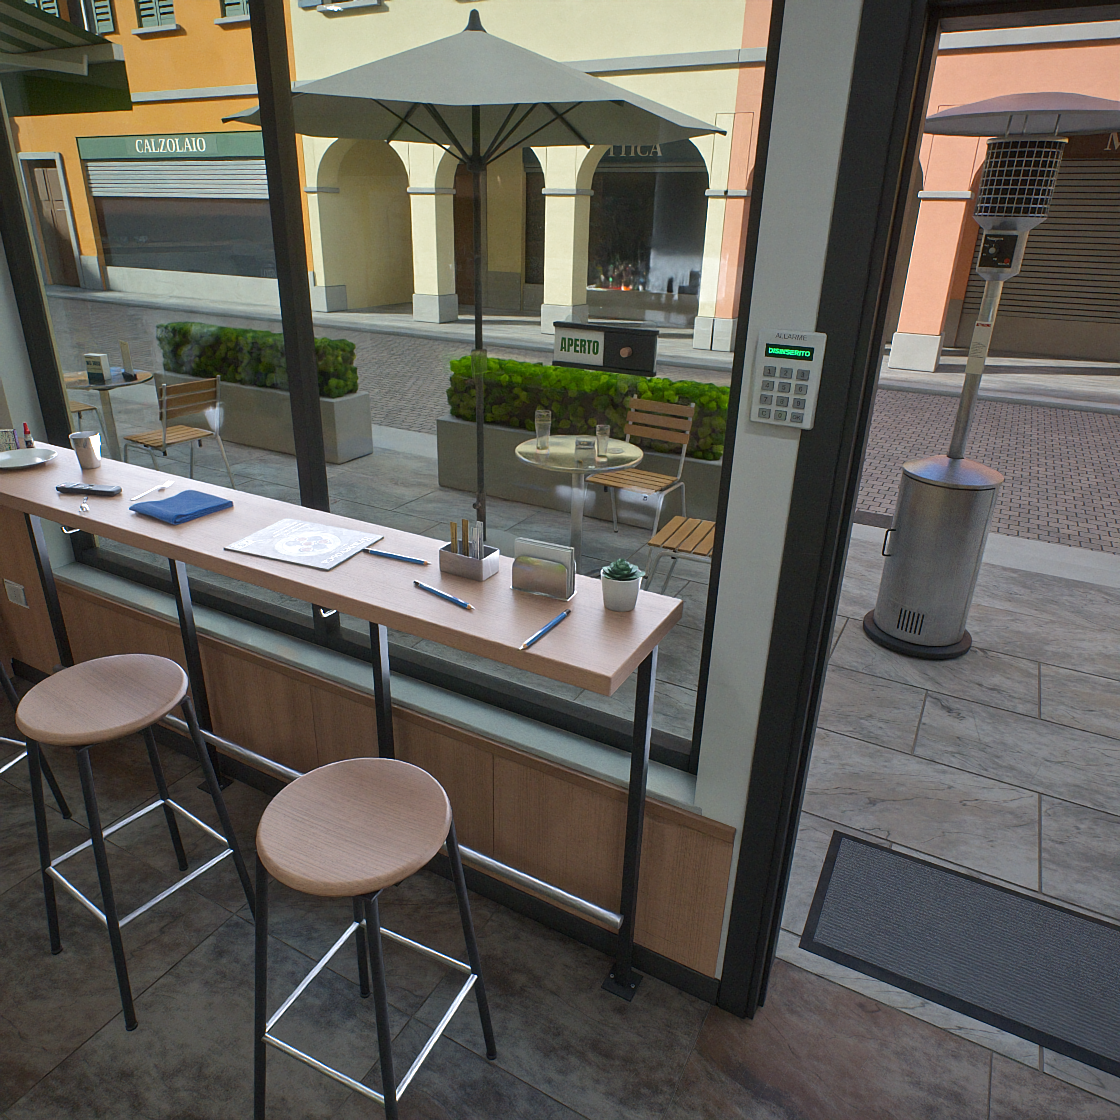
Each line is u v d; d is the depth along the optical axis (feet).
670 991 6.474
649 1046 6.041
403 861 4.396
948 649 11.459
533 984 6.506
